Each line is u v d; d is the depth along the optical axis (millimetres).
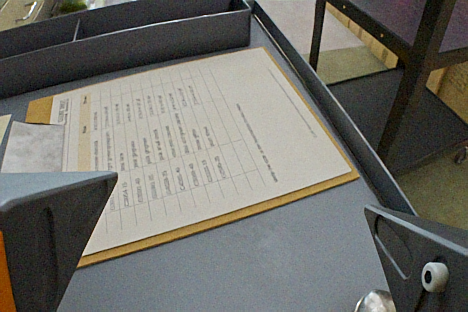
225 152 300
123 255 238
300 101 348
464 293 55
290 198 266
